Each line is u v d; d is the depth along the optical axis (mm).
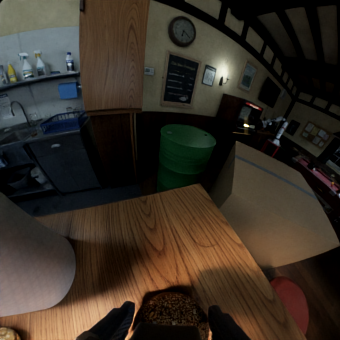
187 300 88
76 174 1063
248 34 1042
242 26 935
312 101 2178
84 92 624
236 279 137
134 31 503
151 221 203
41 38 362
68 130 783
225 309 101
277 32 924
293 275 791
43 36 360
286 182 693
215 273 145
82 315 66
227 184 683
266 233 535
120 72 663
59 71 616
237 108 1568
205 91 1616
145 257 152
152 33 811
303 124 2680
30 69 444
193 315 71
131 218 199
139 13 421
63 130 766
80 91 927
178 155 952
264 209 463
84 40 404
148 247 165
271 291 115
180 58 1130
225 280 136
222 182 904
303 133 2747
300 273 793
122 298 99
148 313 70
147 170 1872
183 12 704
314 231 369
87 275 108
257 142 2559
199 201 259
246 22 883
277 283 311
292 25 632
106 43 485
